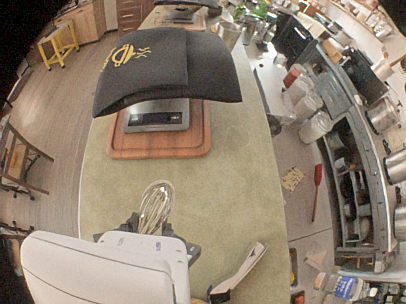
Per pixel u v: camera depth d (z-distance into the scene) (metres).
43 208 0.851
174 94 0.249
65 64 1.289
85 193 0.279
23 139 0.538
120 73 0.227
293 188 0.646
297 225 0.617
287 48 2.102
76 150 1.129
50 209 0.887
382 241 0.932
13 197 0.630
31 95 0.978
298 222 0.622
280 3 1.530
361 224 1.281
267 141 0.444
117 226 0.284
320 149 1.920
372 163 1.128
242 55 0.554
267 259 0.348
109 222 0.281
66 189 1.006
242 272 0.298
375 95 1.150
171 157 0.353
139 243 0.141
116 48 0.249
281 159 0.687
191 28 0.522
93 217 0.271
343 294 0.381
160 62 0.262
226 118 0.430
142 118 0.324
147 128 0.321
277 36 2.221
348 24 1.237
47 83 1.124
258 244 0.325
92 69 1.403
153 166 0.344
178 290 0.097
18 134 0.459
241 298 0.304
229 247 0.336
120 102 0.236
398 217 0.827
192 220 0.334
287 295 0.329
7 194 0.601
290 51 2.052
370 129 1.147
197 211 0.342
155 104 0.343
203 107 0.399
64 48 1.219
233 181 0.383
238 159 0.403
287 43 2.067
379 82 0.947
